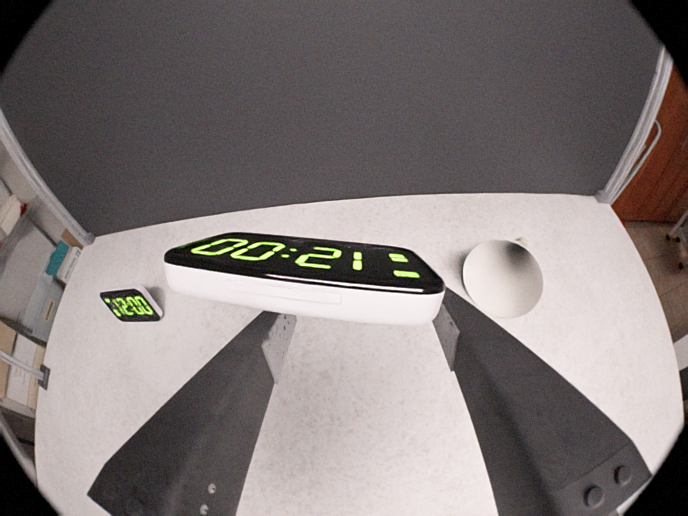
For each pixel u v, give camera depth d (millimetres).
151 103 293
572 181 424
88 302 409
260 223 481
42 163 303
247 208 505
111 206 459
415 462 232
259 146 390
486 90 301
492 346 65
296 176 446
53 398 258
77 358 325
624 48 141
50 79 171
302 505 208
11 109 152
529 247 388
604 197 414
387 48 266
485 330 73
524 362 54
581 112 287
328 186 467
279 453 252
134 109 292
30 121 208
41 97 186
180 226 507
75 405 262
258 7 210
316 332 348
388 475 227
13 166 466
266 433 269
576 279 336
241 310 377
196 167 411
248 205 498
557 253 373
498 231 416
